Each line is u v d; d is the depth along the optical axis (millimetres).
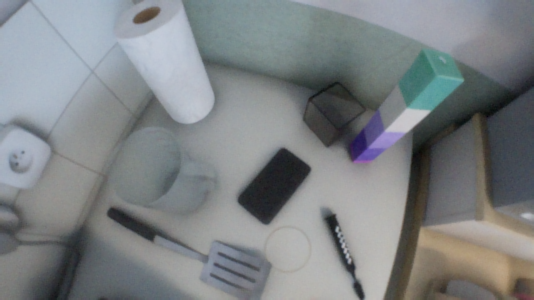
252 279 331
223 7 341
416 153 514
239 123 438
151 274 332
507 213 215
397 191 379
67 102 265
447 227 313
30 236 242
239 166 405
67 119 275
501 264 320
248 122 438
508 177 208
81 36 244
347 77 395
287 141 421
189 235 359
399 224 356
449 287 294
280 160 393
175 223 367
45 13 178
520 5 138
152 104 464
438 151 396
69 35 225
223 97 463
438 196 353
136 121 446
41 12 172
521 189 181
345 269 332
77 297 306
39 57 196
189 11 370
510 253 308
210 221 368
